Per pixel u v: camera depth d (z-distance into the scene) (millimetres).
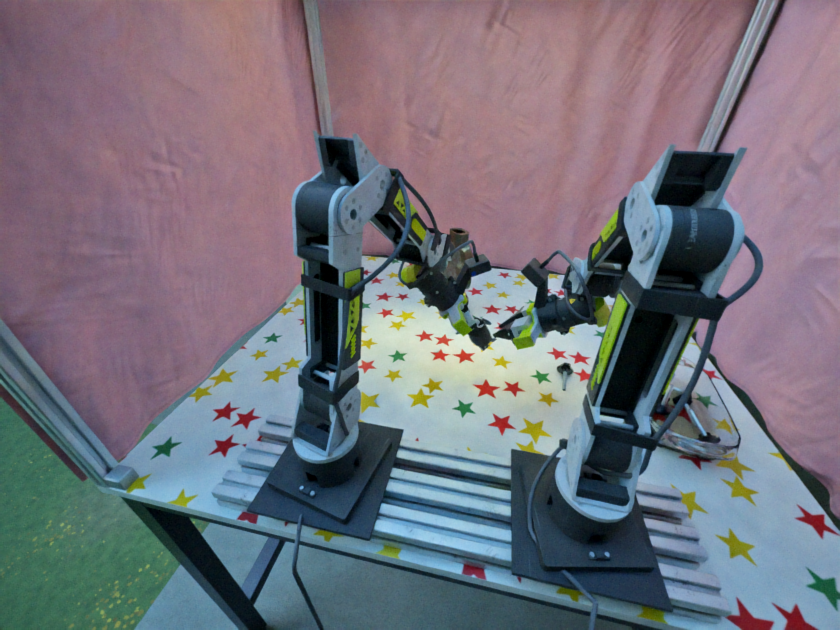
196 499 547
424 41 977
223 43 724
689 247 288
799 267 651
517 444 642
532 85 985
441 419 689
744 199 812
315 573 1206
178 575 1195
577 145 1052
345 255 389
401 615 1112
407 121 1101
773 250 727
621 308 347
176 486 564
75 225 509
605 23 891
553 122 1020
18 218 447
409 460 567
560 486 438
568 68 946
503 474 547
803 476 736
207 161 727
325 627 1084
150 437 643
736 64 849
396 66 1020
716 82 898
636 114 979
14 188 441
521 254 1258
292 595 1152
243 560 1236
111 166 540
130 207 576
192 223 717
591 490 413
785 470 605
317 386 442
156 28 592
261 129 883
